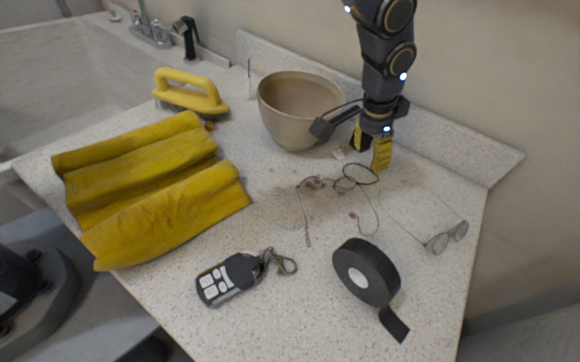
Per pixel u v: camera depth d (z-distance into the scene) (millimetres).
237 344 290
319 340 303
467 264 395
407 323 328
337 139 557
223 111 522
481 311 740
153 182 407
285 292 334
